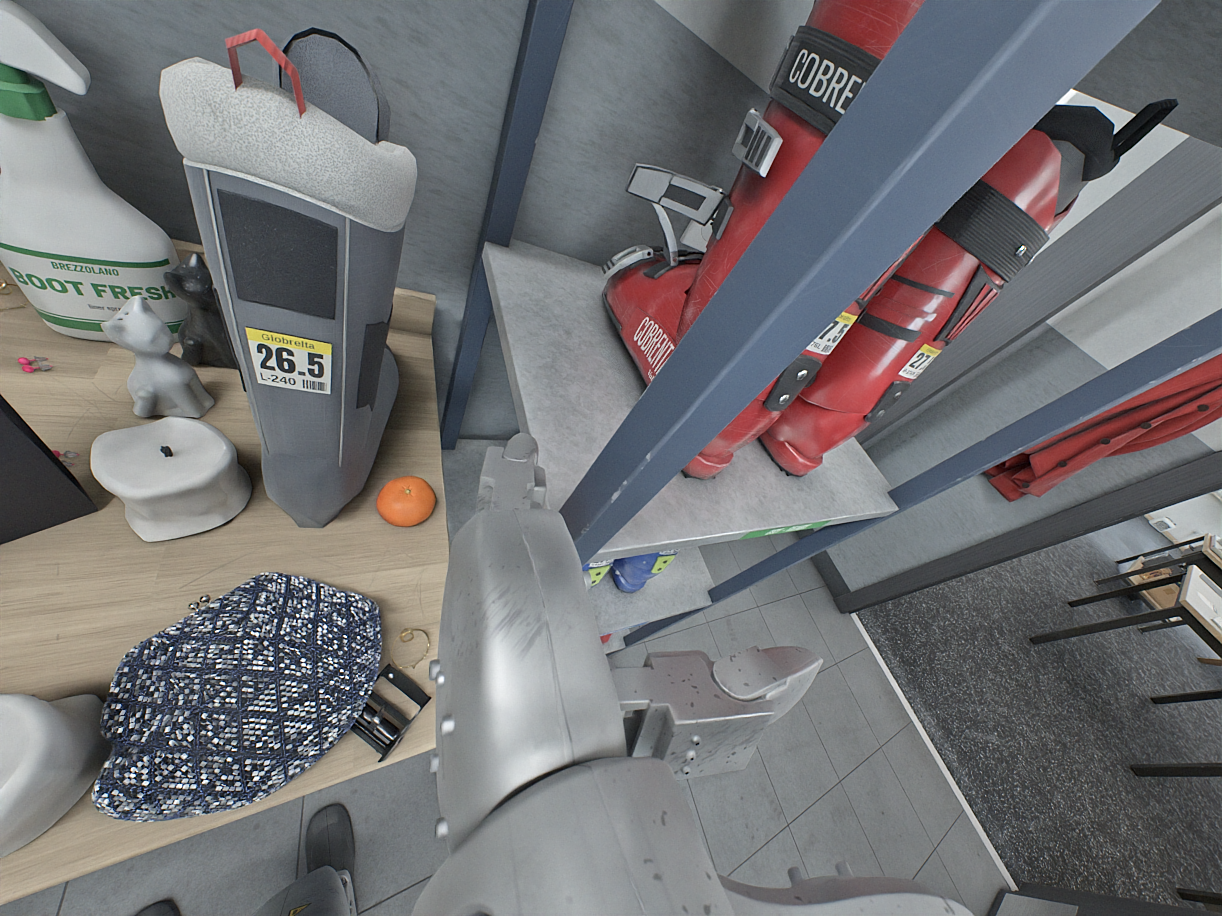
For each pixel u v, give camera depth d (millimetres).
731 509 383
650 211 551
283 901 369
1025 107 91
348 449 316
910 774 1487
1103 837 1764
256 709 241
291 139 176
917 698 1746
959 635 2194
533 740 80
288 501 318
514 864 62
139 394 328
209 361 397
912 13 196
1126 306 1165
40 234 297
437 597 372
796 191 119
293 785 265
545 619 98
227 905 676
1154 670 3184
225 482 307
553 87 409
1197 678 3532
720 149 511
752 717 114
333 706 262
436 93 386
